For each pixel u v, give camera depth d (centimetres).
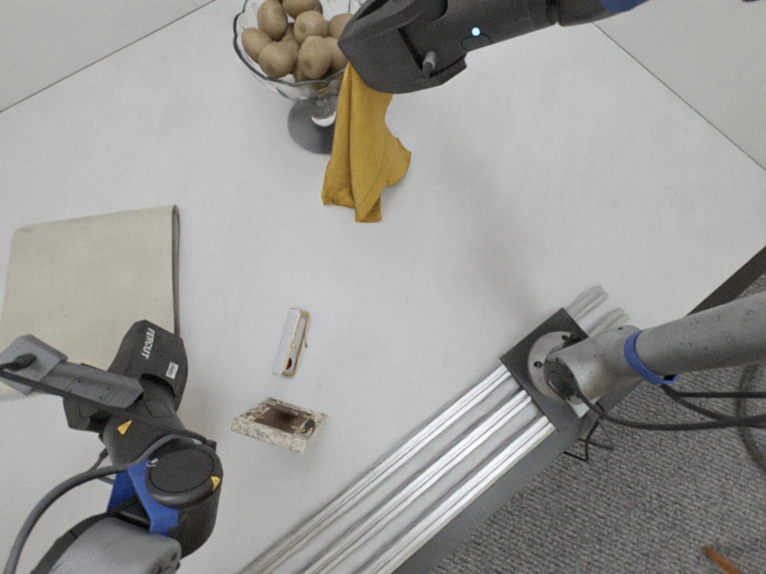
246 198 65.1
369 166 53.4
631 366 35.4
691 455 124.5
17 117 70.1
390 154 58.1
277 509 51.8
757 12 54.9
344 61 49.8
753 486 121.8
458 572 115.9
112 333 56.7
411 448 52.3
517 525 119.3
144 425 34.9
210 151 67.8
